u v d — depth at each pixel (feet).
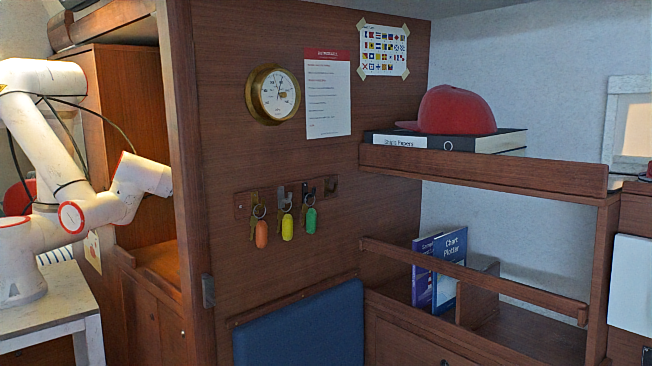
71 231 3.409
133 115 4.736
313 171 3.538
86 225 3.381
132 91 4.701
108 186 4.717
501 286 3.057
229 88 2.948
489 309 3.686
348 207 3.863
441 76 4.296
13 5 5.571
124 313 4.912
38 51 5.791
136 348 4.757
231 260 3.123
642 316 2.550
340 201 3.787
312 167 3.526
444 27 4.232
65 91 3.967
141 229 4.942
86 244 5.732
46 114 3.929
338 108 3.636
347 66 3.646
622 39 3.220
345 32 3.588
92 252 5.565
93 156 4.951
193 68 2.725
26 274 3.936
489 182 2.996
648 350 2.678
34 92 3.725
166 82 2.738
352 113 3.755
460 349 3.355
